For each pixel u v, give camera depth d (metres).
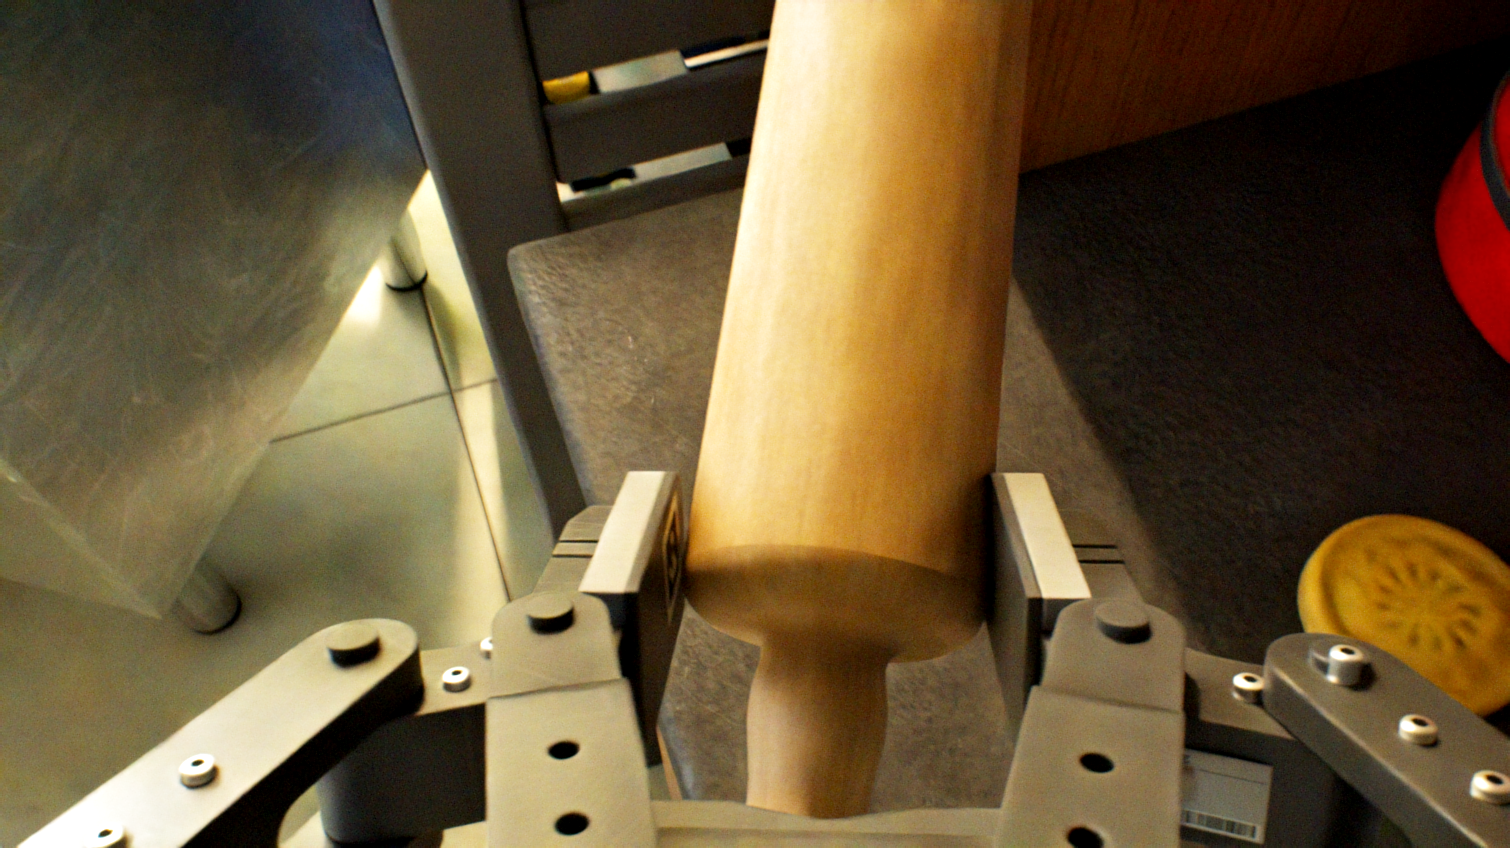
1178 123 0.358
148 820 0.099
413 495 1.278
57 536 0.928
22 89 0.771
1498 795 0.097
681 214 0.345
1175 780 0.092
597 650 0.120
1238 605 0.277
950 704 0.264
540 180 0.469
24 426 0.833
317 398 1.347
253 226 1.035
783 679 0.155
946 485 0.155
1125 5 0.312
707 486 0.162
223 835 0.100
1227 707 0.118
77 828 0.098
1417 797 0.098
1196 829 0.120
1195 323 0.322
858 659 0.156
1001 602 0.151
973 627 0.159
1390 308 0.324
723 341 0.174
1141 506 0.291
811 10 0.186
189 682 1.167
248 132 1.002
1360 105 0.366
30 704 1.157
